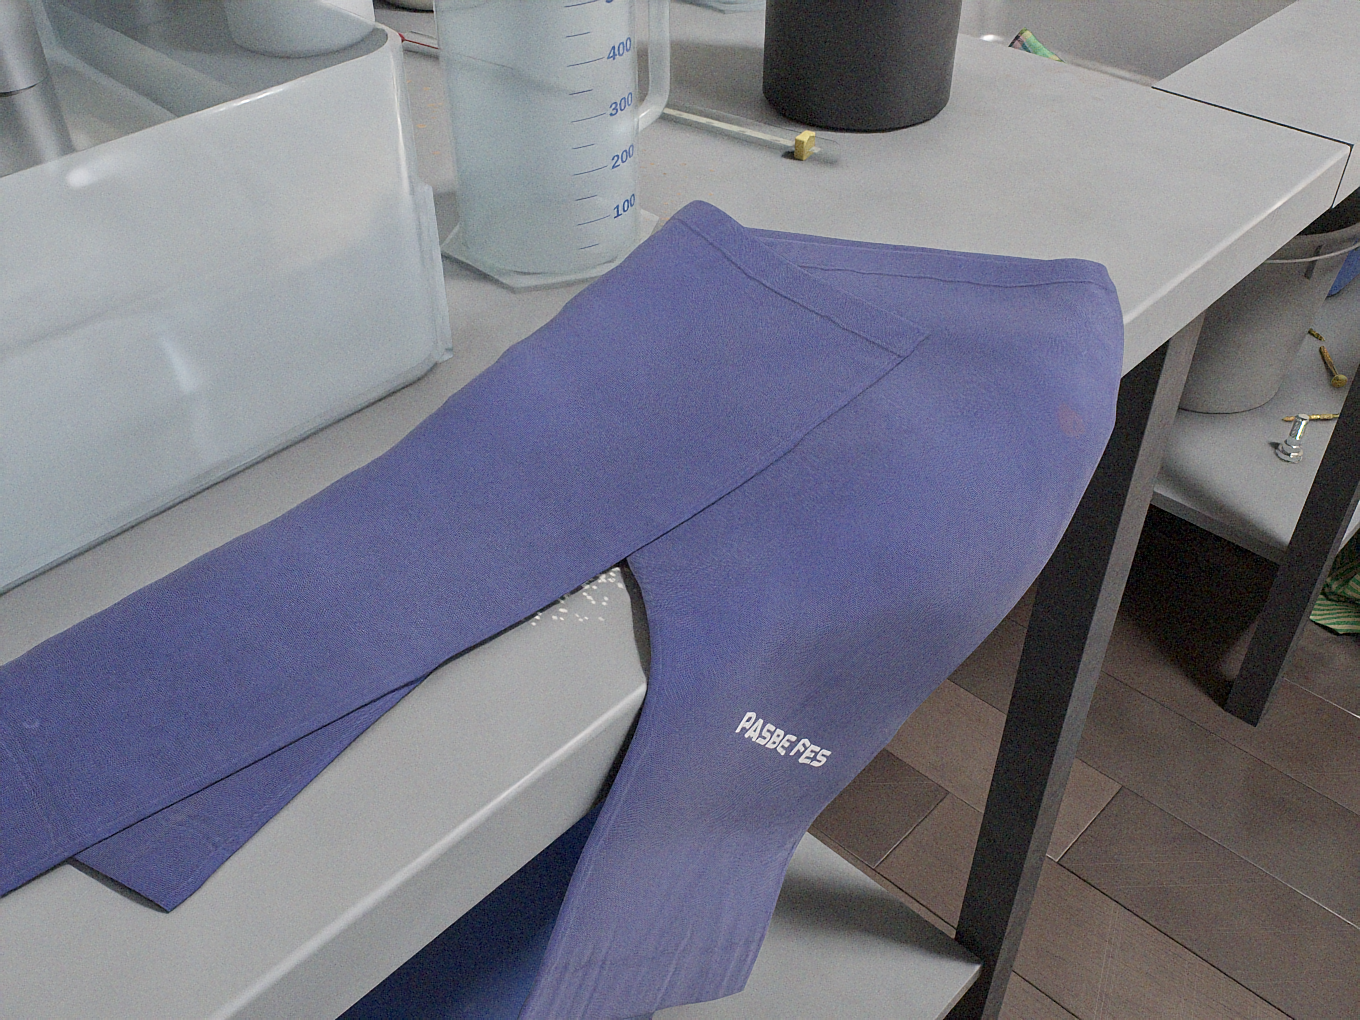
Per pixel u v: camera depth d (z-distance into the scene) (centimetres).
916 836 141.7
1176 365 70.1
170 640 37.4
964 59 74.4
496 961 105.7
